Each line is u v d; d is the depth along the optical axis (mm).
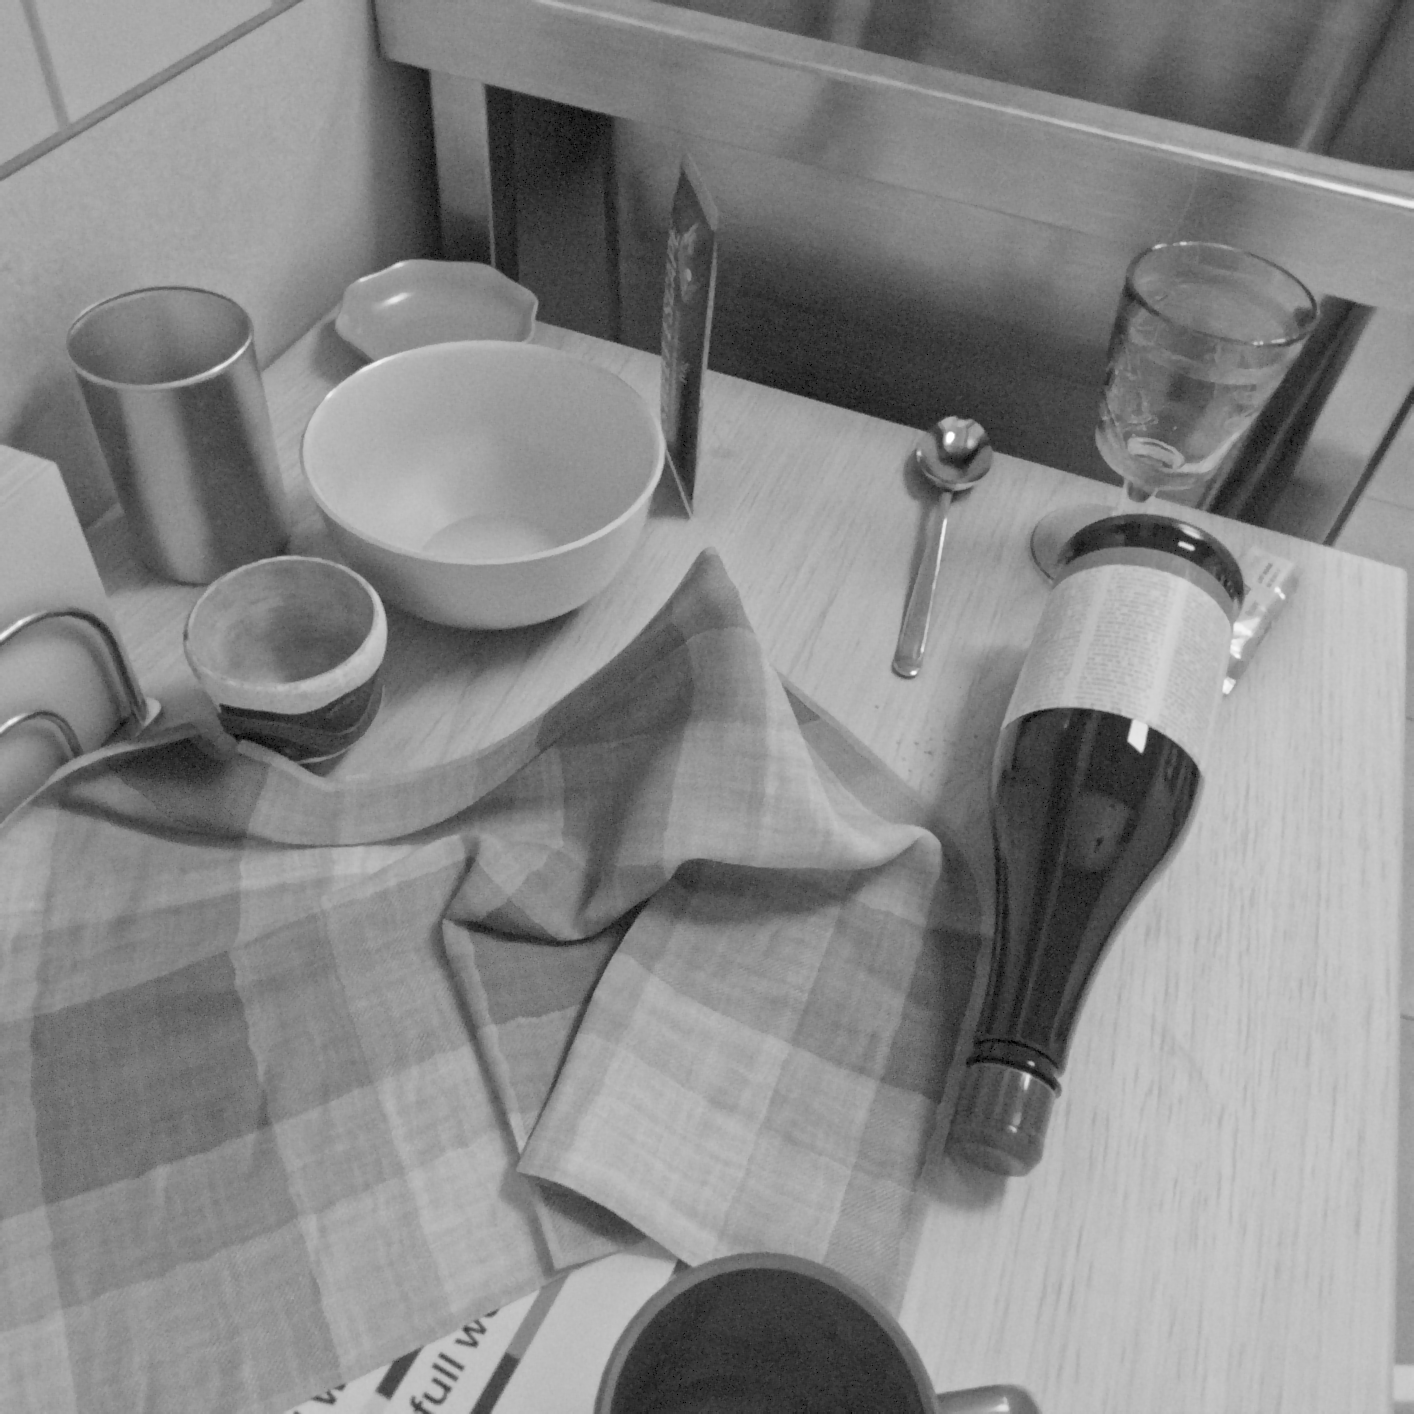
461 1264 398
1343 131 1007
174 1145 416
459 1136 424
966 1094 428
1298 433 707
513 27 675
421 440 619
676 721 484
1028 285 712
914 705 574
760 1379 382
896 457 693
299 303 722
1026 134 618
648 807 472
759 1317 348
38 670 471
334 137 703
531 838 509
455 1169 417
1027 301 719
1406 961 1397
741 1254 320
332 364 711
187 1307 384
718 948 483
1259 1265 421
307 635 540
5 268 522
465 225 787
